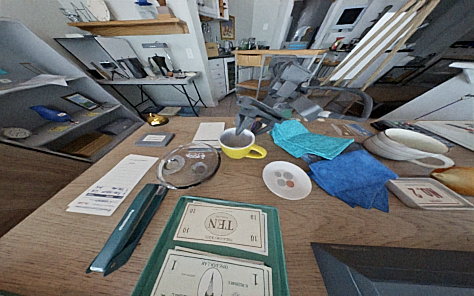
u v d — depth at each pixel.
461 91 0.712
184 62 1.384
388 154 0.272
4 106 0.761
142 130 0.419
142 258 0.164
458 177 0.204
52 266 0.160
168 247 0.170
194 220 0.193
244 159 0.302
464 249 0.164
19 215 0.637
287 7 2.174
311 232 0.183
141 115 1.821
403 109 0.964
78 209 0.214
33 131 0.844
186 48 1.248
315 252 0.160
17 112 0.806
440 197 0.208
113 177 0.267
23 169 0.644
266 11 2.292
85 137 1.150
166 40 1.193
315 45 2.684
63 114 0.909
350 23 2.243
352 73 1.156
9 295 0.140
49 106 0.940
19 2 0.811
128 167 0.288
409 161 0.269
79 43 1.086
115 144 1.176
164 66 1.176
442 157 0.227
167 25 1.077
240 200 0.223
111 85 1.274
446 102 0.763
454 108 0.733
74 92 1.077
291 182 0.241
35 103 0.875
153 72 1.227
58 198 0.233
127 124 1.391
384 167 0.210
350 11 2.121
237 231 0.181
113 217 0.204
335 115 0.136
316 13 3.369
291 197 0.208
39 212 0.213
